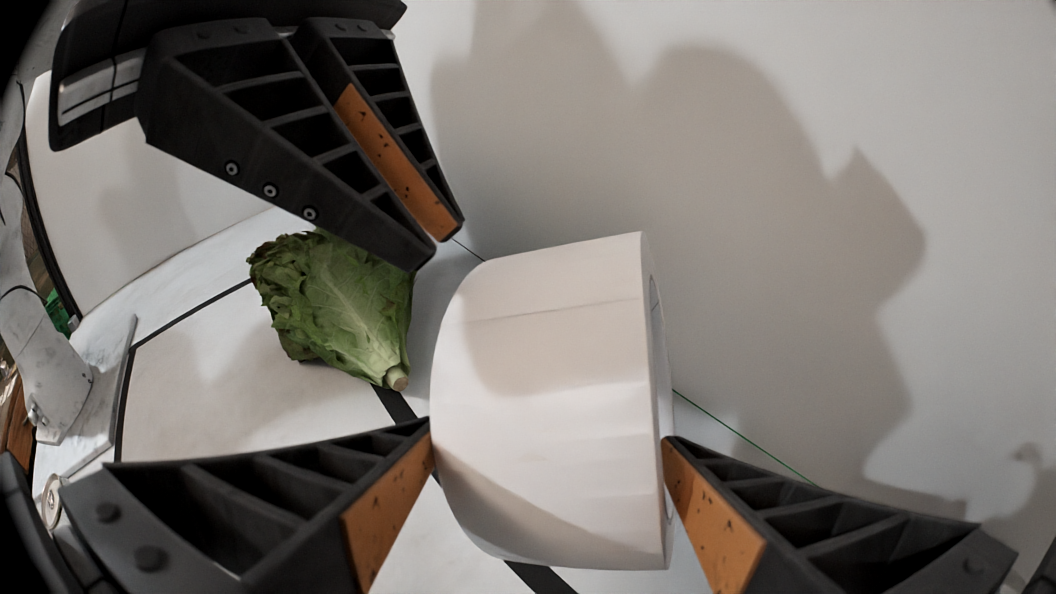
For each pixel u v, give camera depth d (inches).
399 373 11.05
